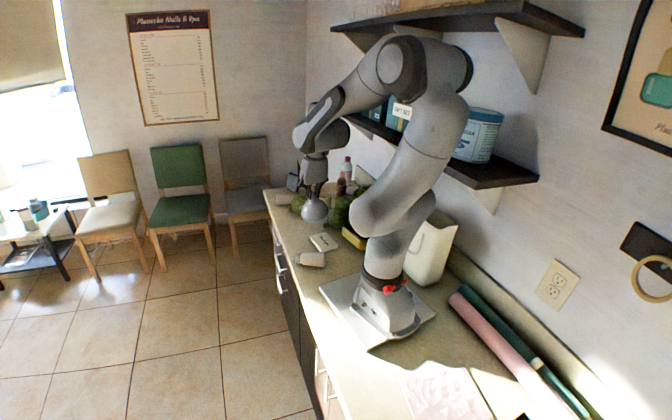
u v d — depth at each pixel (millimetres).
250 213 2222
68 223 2182
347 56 1599
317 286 939
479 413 585
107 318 1774
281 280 1684
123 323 1755
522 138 696
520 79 665
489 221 846
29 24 1506
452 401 613
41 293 1880
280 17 2096
